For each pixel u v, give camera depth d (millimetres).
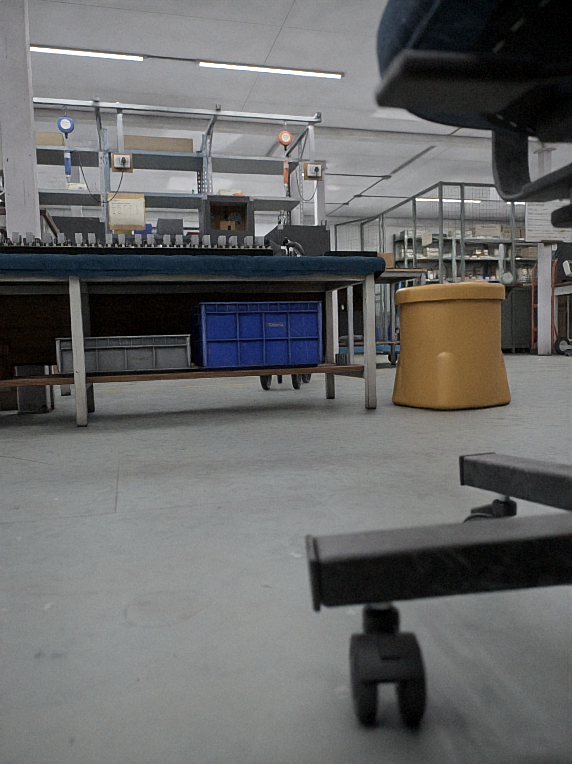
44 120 5173
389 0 376
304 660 422
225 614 498
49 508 849
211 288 2202
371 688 337
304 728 348
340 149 6426
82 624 488
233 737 342
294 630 467
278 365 1952
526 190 570
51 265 1658
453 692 379
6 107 2044
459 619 477
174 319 2203
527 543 348
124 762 324
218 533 713
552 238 6452
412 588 348
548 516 383
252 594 536
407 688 338
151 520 775
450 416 1716
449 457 1126
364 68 4532
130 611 509
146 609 512
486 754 322
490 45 343
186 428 1632
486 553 347
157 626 481
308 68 4504
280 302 1925
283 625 476
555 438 1298
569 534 350
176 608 513
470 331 1847
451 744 330
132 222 4900
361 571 347
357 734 341
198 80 4651
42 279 1675
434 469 1027
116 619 495
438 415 1746
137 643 454
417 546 352
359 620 480
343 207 9212
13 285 2030
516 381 2968
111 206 4850
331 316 2328
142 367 1837
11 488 980
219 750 331
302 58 4343
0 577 595
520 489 550
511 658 417
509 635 449
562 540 348
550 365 4436
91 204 5180
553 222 544
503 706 363
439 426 1527
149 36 3971
